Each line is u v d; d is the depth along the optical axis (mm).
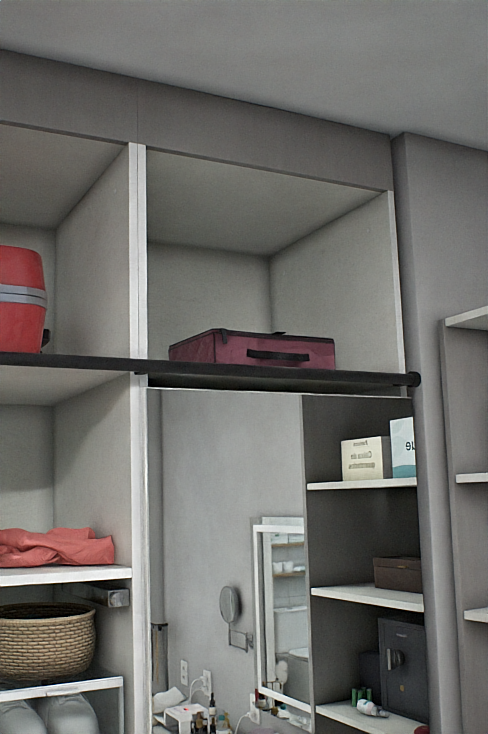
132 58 1586
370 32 1518
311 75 1673
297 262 2288
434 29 1511
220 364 1590
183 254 2306
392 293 1895
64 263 2032
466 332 1884
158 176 1805
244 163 1749
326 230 2161
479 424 1859
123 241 1625
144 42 1530
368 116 1865
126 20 1456
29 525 1989
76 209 1956
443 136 1980
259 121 1784
